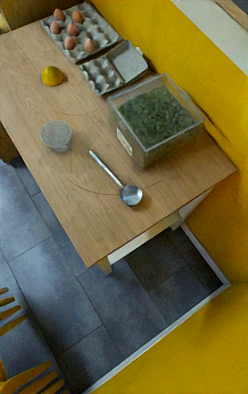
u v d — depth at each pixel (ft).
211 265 5.107
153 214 2.632
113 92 3.150
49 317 4.791
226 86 2.400
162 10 2.597
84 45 3.223
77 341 4.669
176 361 3.071
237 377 1.994
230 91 2.390
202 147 2.921
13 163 5.855
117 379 3.915
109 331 4.741
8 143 5.407
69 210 2.620
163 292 5.005
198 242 5.060
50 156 2.823
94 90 3.029
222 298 4.313
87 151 2.858
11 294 4.907
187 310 4.905
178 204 2.677
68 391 4.331
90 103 3.083
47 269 5.086
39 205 5.533
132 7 2.989
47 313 4.813
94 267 5.127
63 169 2.774
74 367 4.529
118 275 5.089
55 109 3.038
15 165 5.840
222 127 2.745
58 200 2.653
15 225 5.368
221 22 2.094
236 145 2.705
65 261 5.150
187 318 4.556
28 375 3.430
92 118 3.010
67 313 4.824
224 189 3.336
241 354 2.266
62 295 4.930
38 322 4.756
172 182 2.761
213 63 2.389
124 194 2.683
